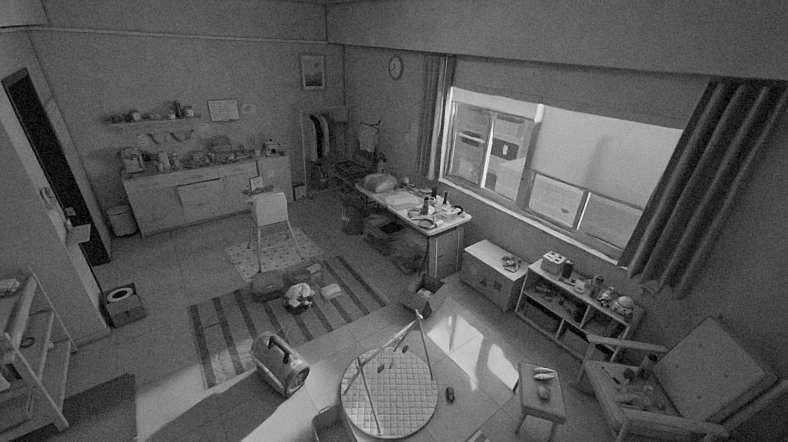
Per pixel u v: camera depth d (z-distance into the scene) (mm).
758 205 2129
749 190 2144
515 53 2850
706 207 2272
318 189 5866
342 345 3086
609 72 2588
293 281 3697
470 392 2733
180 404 2532
